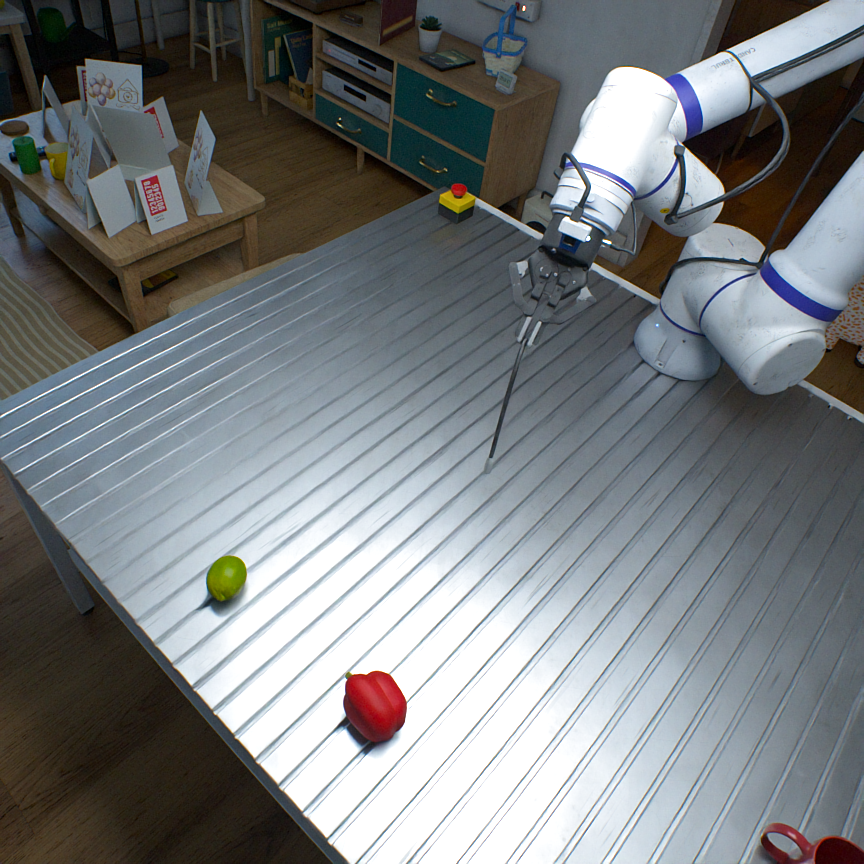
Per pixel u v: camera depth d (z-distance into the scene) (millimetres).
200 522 1129
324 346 1449
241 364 1384
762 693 1044
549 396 1427
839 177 3998
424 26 2804
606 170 874
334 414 1323
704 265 1349
